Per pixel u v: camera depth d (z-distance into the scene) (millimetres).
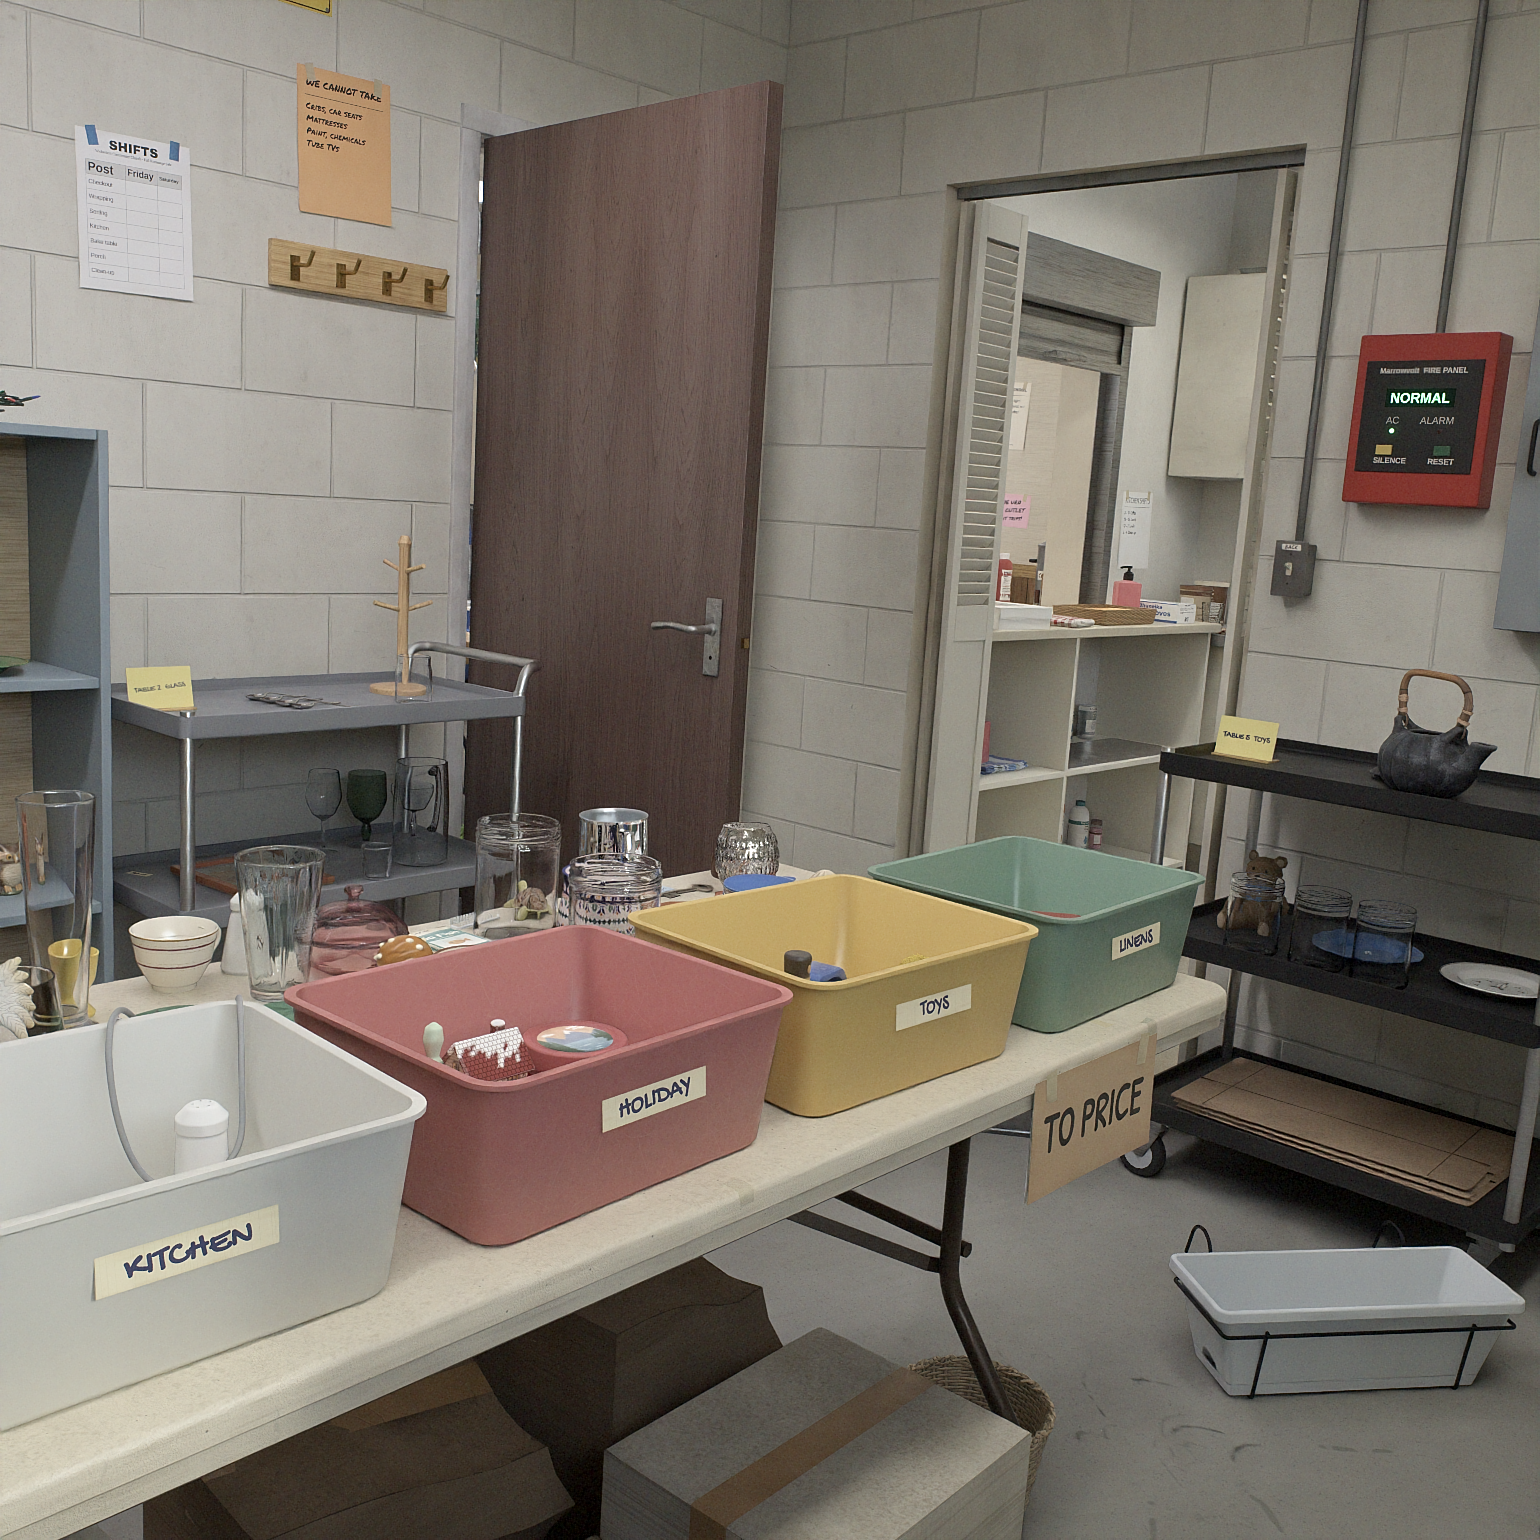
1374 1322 2269
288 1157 923
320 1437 1639
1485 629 2941
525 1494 1689
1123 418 5333
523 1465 1692
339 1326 967
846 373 3955
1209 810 3413
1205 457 5638
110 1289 858
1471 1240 2847
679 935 1414
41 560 2765
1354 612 3110
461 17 3283
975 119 3627
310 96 3062
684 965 1346
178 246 2916
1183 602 5721
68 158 2750
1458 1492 2087
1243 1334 2237
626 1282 1117
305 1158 932
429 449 3398
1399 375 2938
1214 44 3213
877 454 3908
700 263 2918
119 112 2801
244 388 3061
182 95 2879
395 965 1276
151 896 2724
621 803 3209
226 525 3080
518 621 3415
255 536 3129
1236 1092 3030
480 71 3338
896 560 3895
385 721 2874
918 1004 1394
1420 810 2576
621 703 3184
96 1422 855
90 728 2683
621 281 3082
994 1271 2618
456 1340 1001
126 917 3059
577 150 3148
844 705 4052
